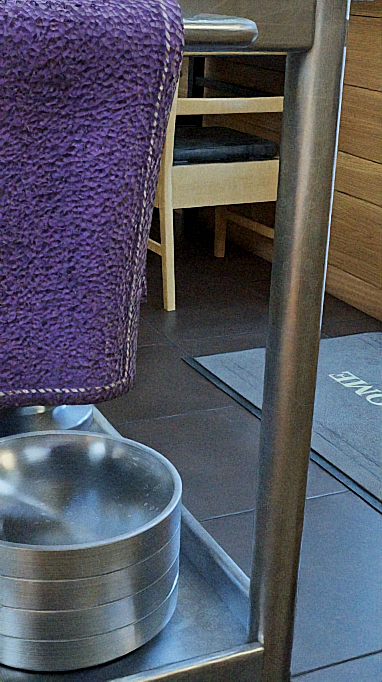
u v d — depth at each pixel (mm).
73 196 327
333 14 413
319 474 1852
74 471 604
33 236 330
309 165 434
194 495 1760
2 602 503
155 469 586
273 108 2698
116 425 2018
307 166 434
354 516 1713
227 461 1888
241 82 3254
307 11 406
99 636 513
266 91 3115
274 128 3096
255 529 506
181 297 2828
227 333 2559
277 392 472
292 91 428
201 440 1968
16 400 346
